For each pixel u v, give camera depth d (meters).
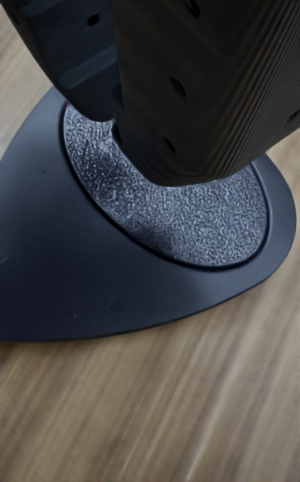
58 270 0.093
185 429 0.093
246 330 0.100
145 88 0.058
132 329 0.091
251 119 0.051
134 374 0.095
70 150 0.100
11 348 0.094
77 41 0.080
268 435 0.094
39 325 0.090
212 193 0.100
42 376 0.093
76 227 0.096
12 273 0.092
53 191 0.097
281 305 0.102
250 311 0.101
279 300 0.102
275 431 0.095
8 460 0.089
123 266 0.094
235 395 0.096
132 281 0.094
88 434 0.091
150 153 0.068
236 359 0.098
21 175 0.098
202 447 0.093
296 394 0.097
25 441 0.090
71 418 0.092
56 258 0.093
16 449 0.089
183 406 0.094
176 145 0.060
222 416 0.094
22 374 0.093
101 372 0.095
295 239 0.106
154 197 0.099
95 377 0.094
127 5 0.050
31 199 0.096
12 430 0.090
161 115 0.058
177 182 0.069
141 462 0.091
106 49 0.084
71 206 0.097
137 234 0.096
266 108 0.050
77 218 0.096
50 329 0.090
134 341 0.097
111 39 0.083
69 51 0.080
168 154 0.063
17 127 0.108
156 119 0.060
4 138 0.107
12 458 0.089
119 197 0.098
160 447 0.092
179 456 0.092
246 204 0.100
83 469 0.090
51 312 0.090
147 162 0.071
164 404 0.094
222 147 0.055
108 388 0.094
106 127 0.102
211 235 0.097
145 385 0.095
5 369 0.093
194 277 0.095
